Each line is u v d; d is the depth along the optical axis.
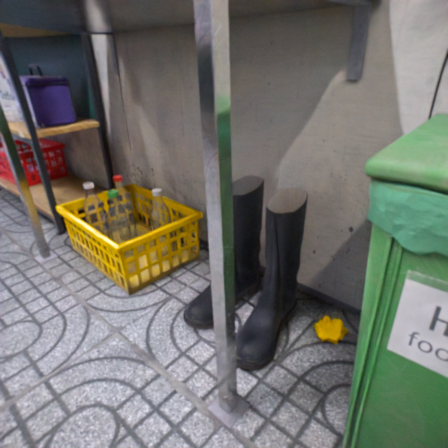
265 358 0.796
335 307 0.987
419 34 0.618
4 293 1.079
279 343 0.869
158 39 1.067
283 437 0.653
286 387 0.753
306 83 0.795
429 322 0.375
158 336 0.900
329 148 0.817
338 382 0.761
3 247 1.349
